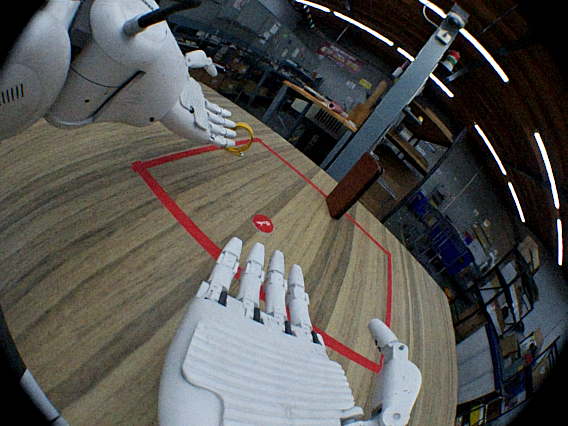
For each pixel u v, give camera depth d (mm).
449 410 136
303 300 134
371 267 380
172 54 93
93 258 123
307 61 5014
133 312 121
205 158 331
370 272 365
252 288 114
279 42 3388
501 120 2516
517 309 1166
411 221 4636
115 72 62
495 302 1549
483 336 941
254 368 50
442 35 401
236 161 379
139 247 165
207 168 315
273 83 4582
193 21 1614
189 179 274
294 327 99
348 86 8011
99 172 180
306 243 320
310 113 1514
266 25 2652
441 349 300
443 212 8204
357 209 557
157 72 90
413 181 1675
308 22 7048
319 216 404
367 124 799
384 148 1685
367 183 369
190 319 62
